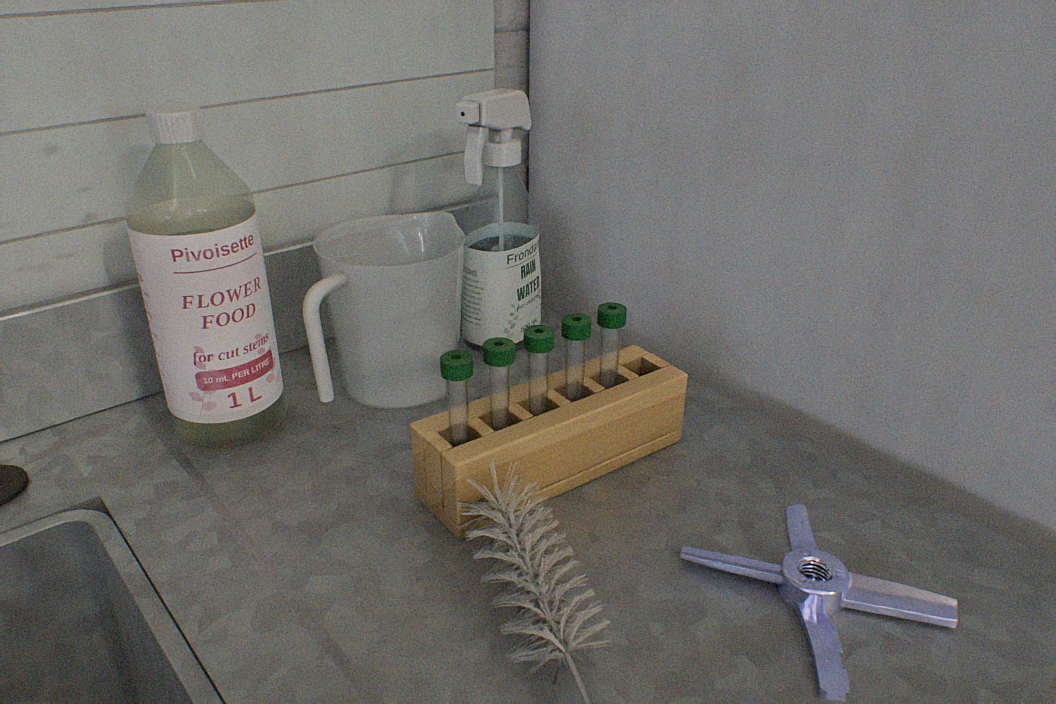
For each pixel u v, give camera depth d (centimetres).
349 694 43.9
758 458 63.1
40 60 57.5
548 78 83.8
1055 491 57.0
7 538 54.6
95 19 58.8
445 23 76.7
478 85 81.6
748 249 71.0
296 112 70.7
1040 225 52.7
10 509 57.1
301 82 70.1
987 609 49.6
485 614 49.0
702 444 64.7
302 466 61.8
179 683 45.4
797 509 57.0
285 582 51.2
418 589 50.8
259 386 62.9
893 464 66.3
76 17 58.0
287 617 48.7
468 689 44.3
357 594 50.4
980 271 56.5
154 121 54.4
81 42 58.7
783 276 69.0
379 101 75.4
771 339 71.9
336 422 67.1
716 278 74.7
